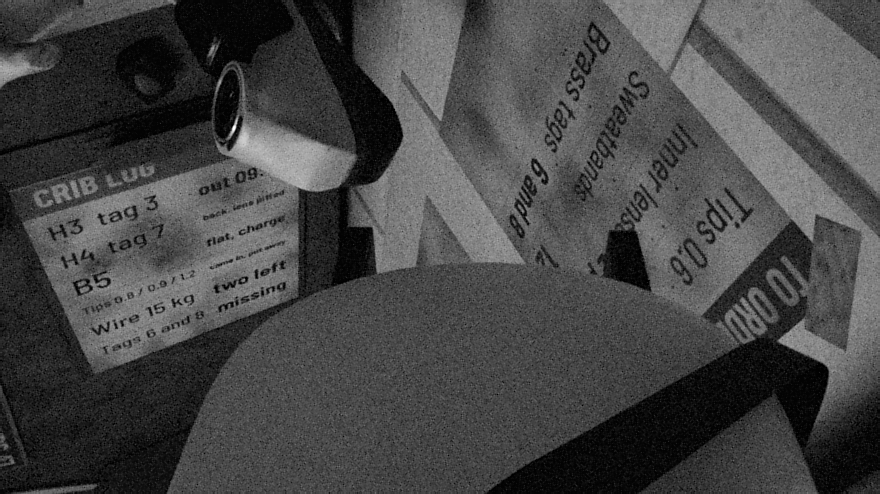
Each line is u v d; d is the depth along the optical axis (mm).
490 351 80
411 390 77
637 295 93
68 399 783
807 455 333
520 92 423
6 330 654
